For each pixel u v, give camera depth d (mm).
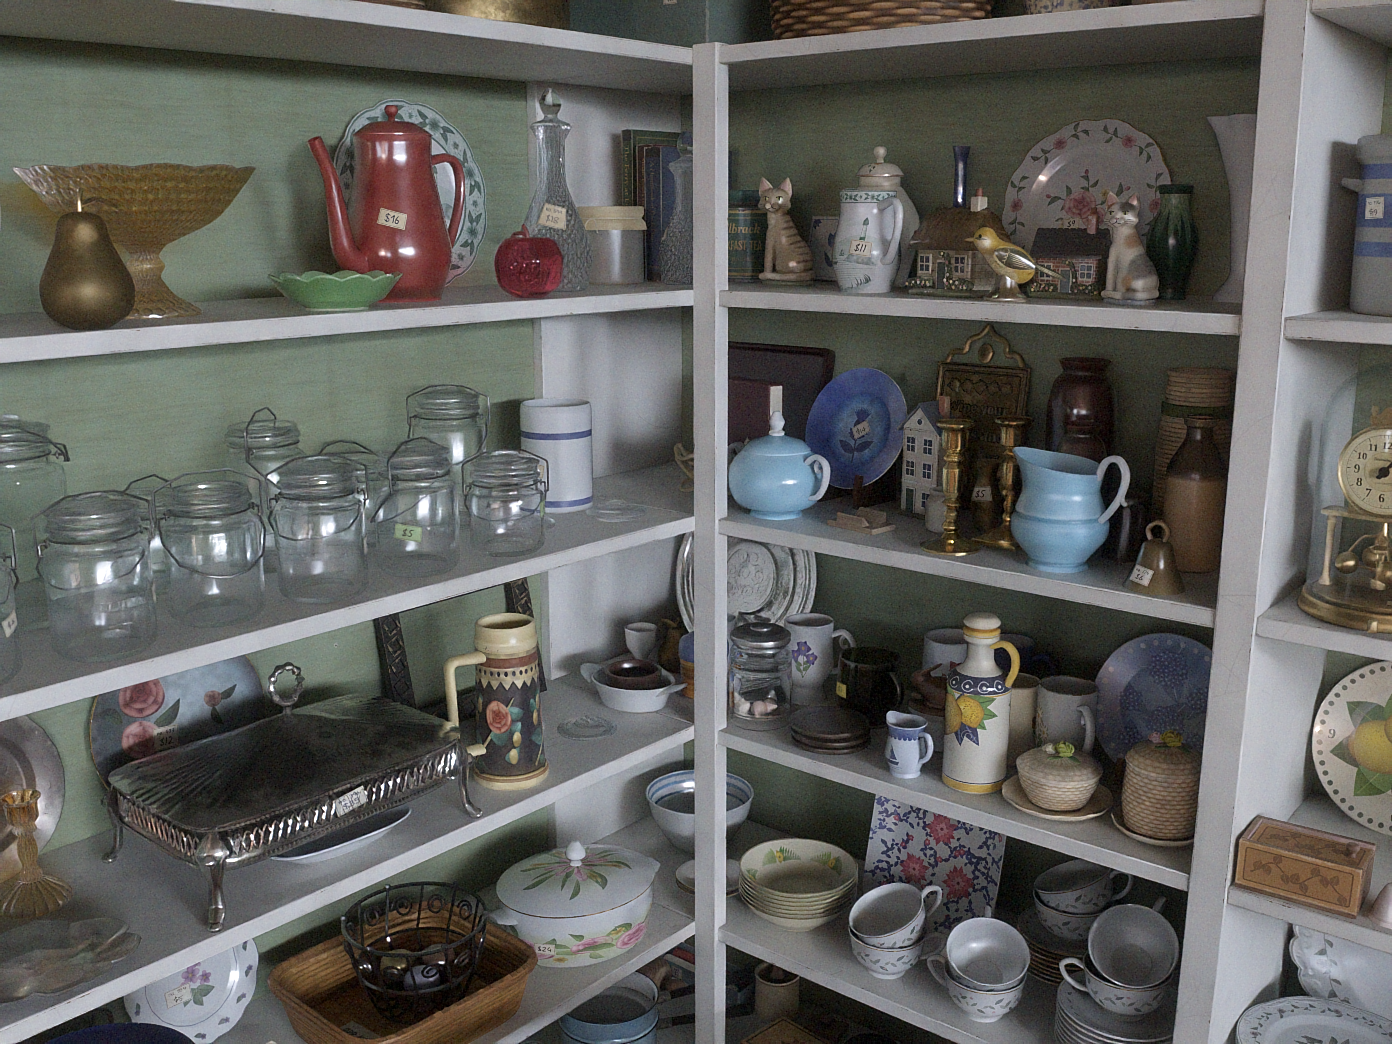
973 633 1485
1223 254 1470
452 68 1560
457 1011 1464
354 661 1644
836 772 1589
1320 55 1151
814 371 1843
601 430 1899
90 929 1196
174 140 1366
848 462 1729
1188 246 1391
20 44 1232
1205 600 1285
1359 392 1403
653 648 1915
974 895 1742
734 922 1782
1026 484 1394
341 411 1577
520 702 1512
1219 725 1270
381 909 1734
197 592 1320
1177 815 1360
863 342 1799
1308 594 1243
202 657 1156
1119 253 1324
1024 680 1613
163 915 1243
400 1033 1414
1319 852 1260
